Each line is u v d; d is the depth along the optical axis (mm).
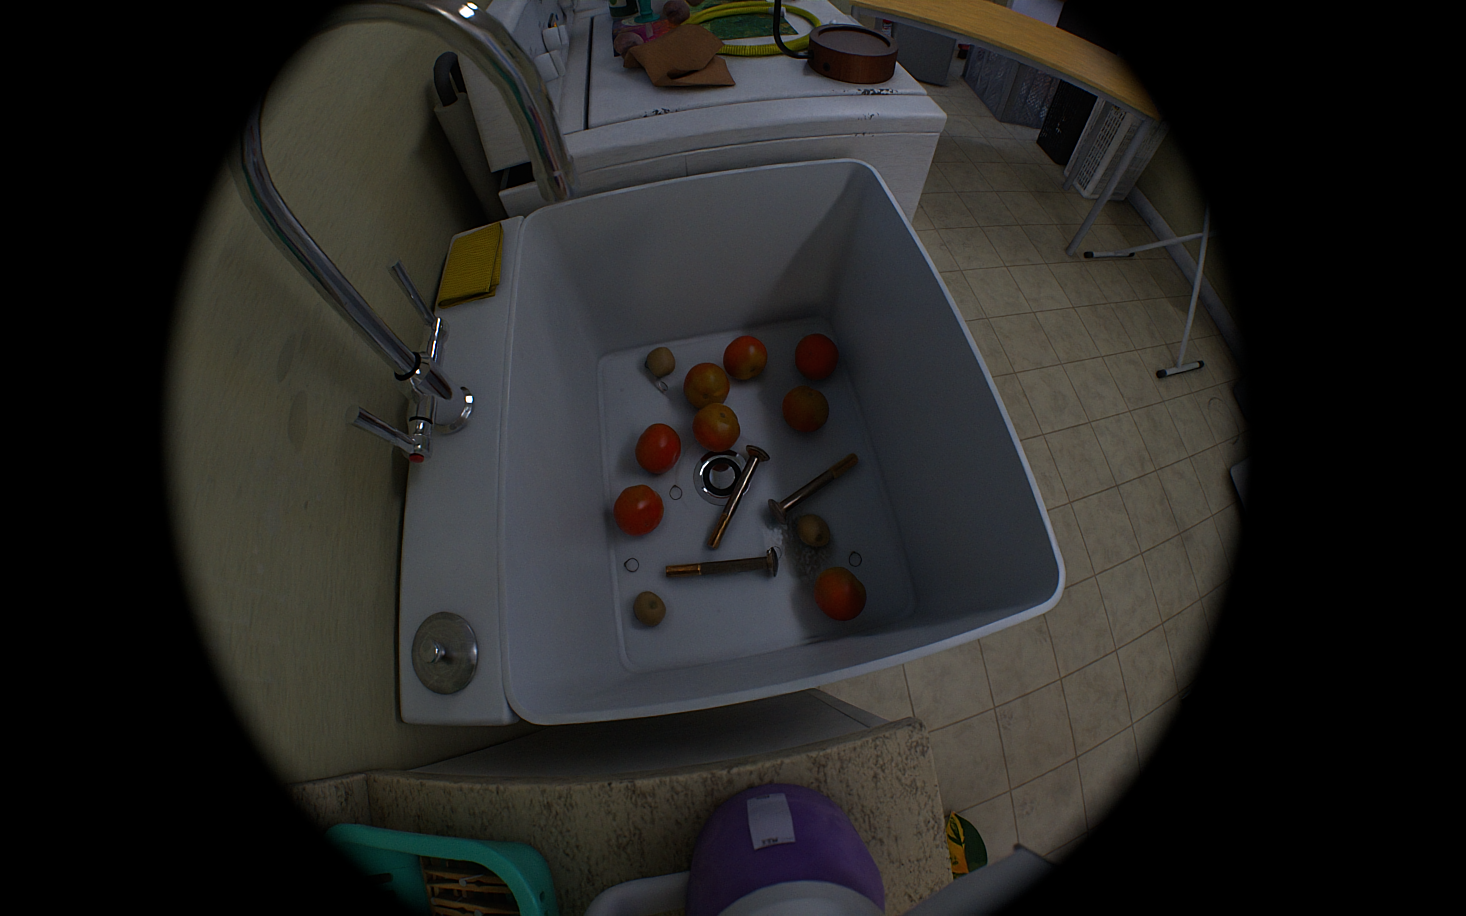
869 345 672
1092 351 1400
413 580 362
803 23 709
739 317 803
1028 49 1111
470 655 327
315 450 317
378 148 428
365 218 409
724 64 608
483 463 407
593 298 710
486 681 323
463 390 435
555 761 362
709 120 551
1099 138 1633
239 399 239
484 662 330
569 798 259
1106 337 1422
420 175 531
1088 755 863
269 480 261
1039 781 861
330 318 351
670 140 549
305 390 313
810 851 168
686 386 727
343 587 321
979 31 1159
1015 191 1799
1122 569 1068
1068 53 1132
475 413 431
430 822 248
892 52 546
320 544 304
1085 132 1659
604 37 733
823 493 691
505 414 428
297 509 286
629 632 623
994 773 894
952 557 505
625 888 203
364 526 366
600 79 637
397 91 461
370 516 378
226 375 228
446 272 508
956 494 487
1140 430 1250
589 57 730
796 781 257
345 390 367
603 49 701
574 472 594
